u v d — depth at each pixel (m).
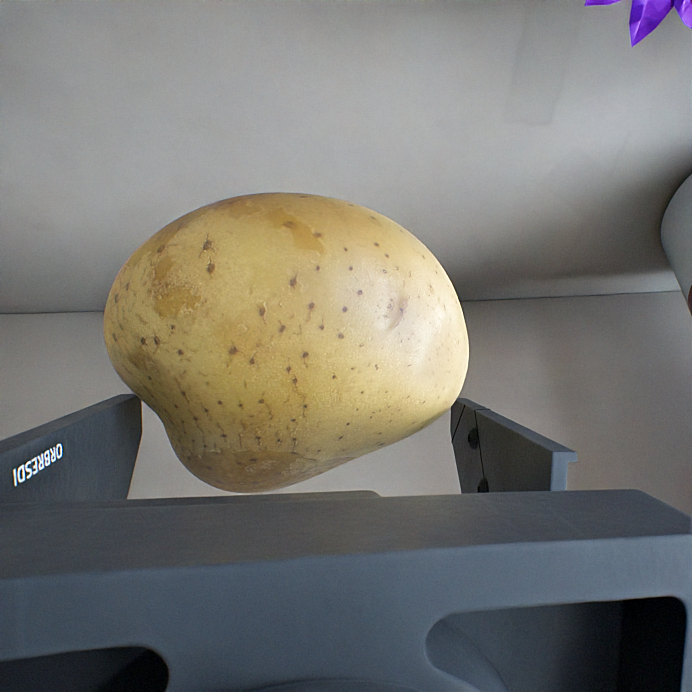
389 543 0.058
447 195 0.245
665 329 0.301
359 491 0.087
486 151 0.231
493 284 0.295
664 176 0.252
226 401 0.118
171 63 0.190
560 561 0.061
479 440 0.137
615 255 0.289
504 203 0.253
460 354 0.141
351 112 0.210
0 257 0.245
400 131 0.219
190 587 0.052
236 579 0.052
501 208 0.255
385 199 0.243
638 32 0.129
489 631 0.075
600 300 0.309
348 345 0.118
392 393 0.128
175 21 0.180
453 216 0.255
